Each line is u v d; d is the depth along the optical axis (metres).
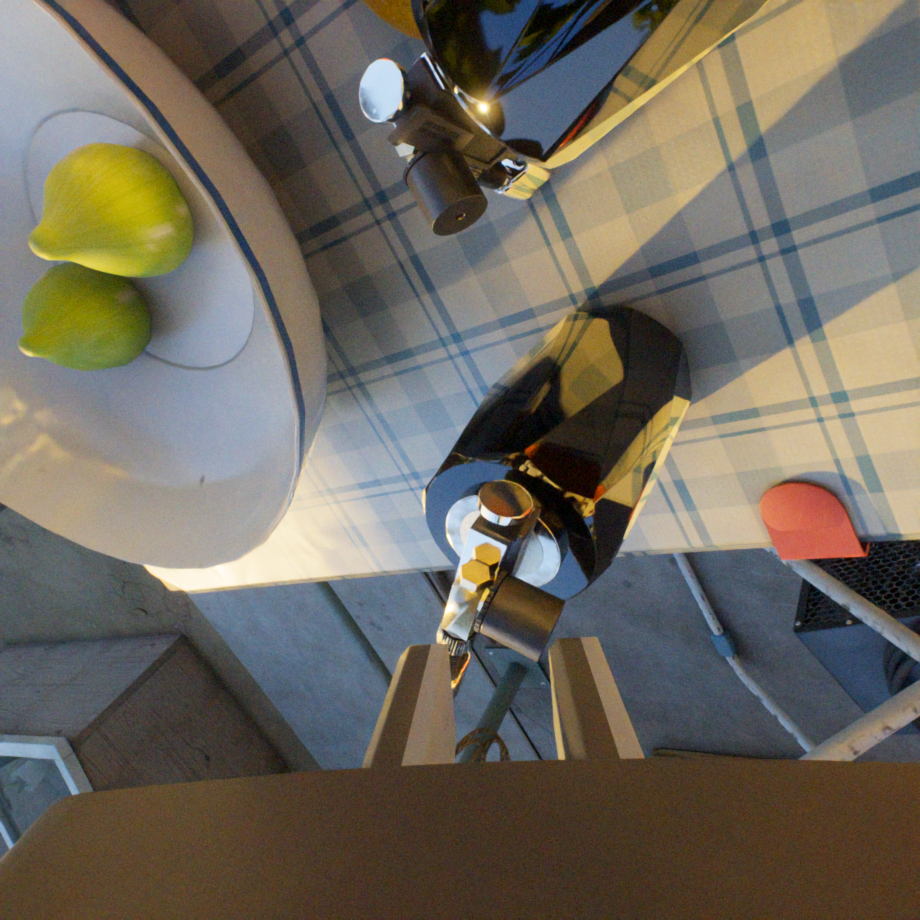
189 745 2.297
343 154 0.277
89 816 0.078
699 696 1.469
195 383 0.377
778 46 0.204
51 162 0.339
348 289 0.311
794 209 0.222
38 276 0.380
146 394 0.392
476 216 0.205
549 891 0.064
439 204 0.194
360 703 2.092
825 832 0.069
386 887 0.065
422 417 0.333
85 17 0.219
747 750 1.494
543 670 1.646
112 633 2.549
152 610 2.331
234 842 0.072
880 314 0.229
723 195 0.228
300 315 0.256
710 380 0.262
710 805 0.072
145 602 2.320
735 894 0.063
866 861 0.066
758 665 1.356
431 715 0.113
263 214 0.245
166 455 0.394
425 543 0.383
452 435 0.331
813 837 0.068
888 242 0.218
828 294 0.231
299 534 0.429
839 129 0.208
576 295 0.266
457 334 0.299
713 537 0.300
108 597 2.408
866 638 0.852
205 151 0.228
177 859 0.071
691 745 1.561
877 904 0.062
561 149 0.181
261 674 2.258
